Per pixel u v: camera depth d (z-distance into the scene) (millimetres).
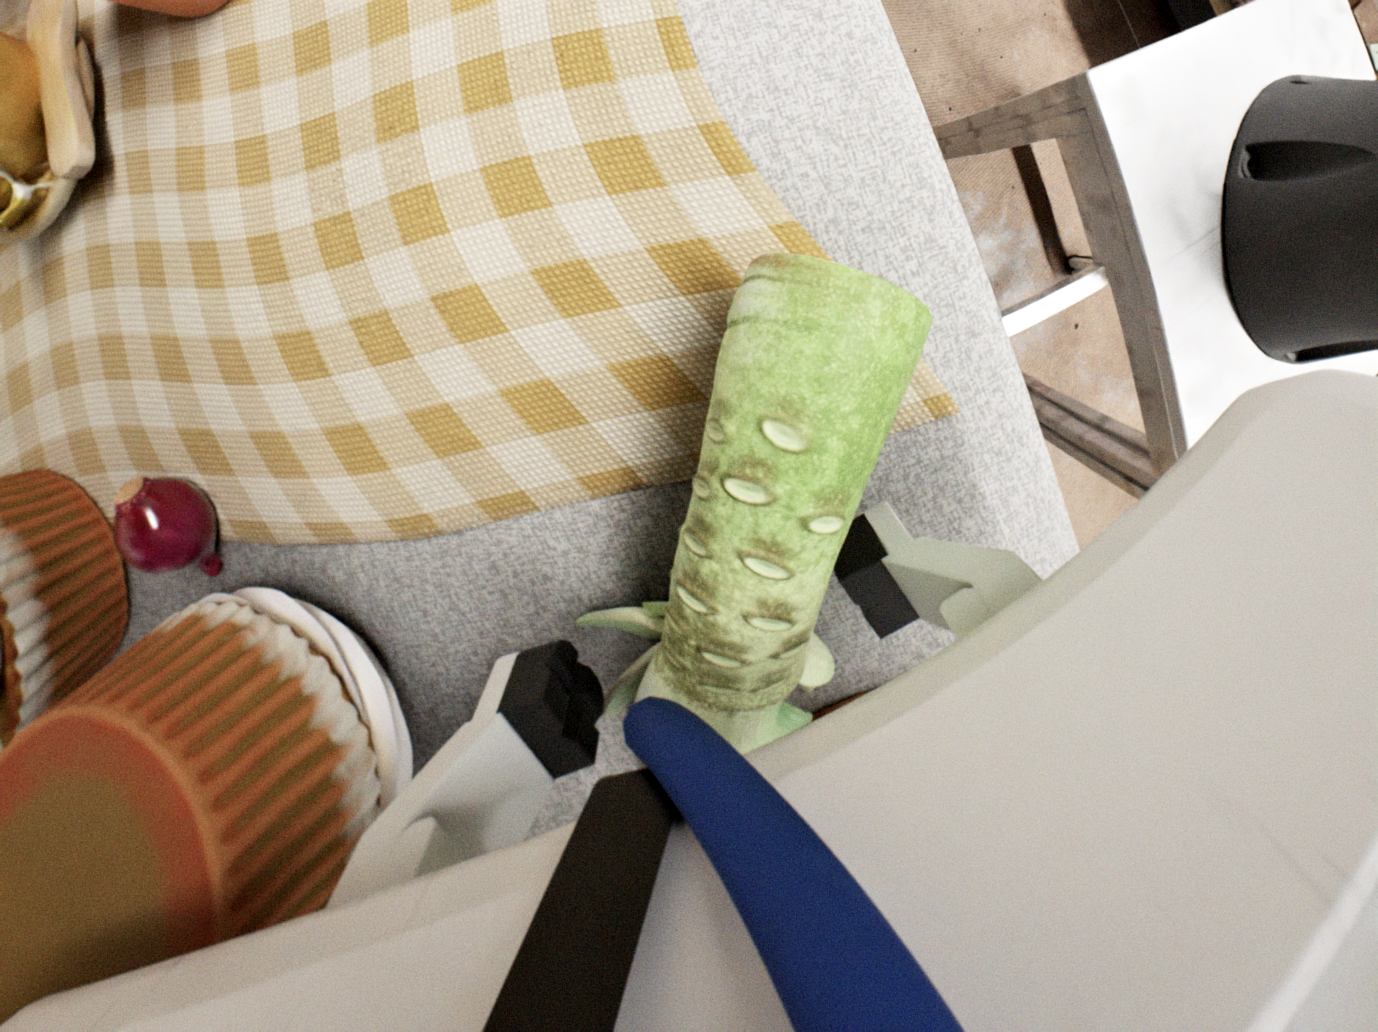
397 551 71
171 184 85
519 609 71
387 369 85
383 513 72
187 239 83
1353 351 234
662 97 113
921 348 80
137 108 89
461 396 87
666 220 105
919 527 89
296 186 94
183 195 85
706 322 100
